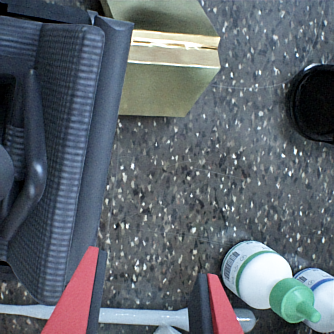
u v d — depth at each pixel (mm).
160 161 313
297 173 341
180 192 319
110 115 162
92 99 133
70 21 160
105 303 317
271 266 309
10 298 300
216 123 319
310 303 287
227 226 332
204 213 326
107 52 158
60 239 136
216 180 325
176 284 329
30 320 305
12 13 158
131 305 322
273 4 317
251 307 347
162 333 322
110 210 309
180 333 333
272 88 326
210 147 320
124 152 305
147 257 320
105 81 159
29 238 145
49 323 97
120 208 310
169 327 324
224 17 310
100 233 309
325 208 352
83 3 285
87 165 162
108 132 163
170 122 311
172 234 322
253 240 339
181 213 322
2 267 166
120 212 311
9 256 160
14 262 154
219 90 316
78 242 165
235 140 324
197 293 124
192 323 122
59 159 134
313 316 274
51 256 136
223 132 321
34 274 140
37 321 306
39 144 122
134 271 319
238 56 316
